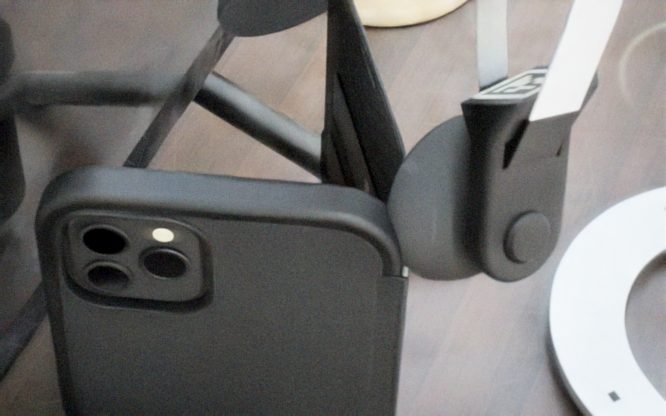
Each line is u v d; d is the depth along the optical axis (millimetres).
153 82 499
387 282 384
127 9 464
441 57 631
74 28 436
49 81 432
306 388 419
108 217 378
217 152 602
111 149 485
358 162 431
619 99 615
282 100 618
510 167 361
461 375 536
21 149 430
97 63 457
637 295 556
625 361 528
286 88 622
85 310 407
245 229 377
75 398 436
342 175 450
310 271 385
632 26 640
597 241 560
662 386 532
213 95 542
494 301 555
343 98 438
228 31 442
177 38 505
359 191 377
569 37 340
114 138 484
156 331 410
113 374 426
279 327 402
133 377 426
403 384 534
